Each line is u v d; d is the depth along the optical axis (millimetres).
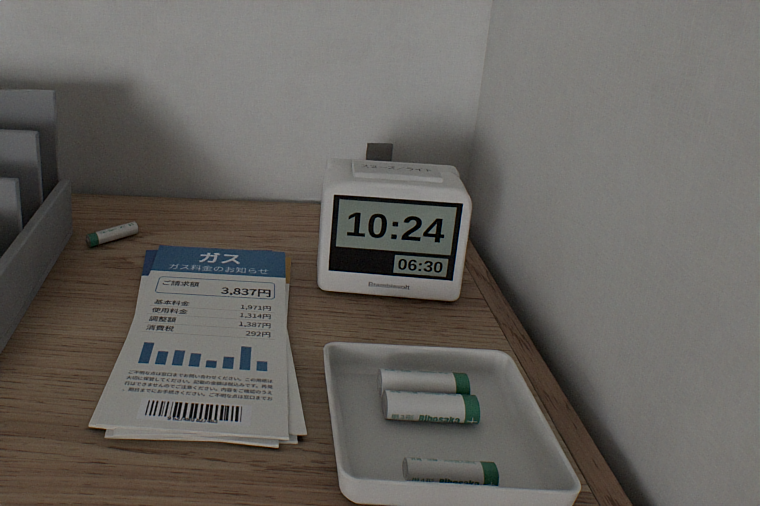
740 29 271
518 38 505
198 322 425
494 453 332
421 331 432
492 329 436
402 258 454
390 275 459
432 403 345
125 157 623
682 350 300
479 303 465
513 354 411
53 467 321
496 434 345
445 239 447
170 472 319
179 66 595
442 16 571
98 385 376
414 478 308
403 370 368
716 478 275
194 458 328
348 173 458
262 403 357
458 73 585
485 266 514
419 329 434
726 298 273
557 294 425
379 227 450
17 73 604
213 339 409
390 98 594
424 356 388
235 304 445
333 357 390
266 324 425
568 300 409
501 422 353
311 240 547
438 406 345
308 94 597
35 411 356
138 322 423
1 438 337
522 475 320
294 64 589
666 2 321
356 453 330
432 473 308
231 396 361
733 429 266
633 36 349
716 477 275
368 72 588
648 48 335
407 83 589
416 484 295
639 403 331
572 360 402
